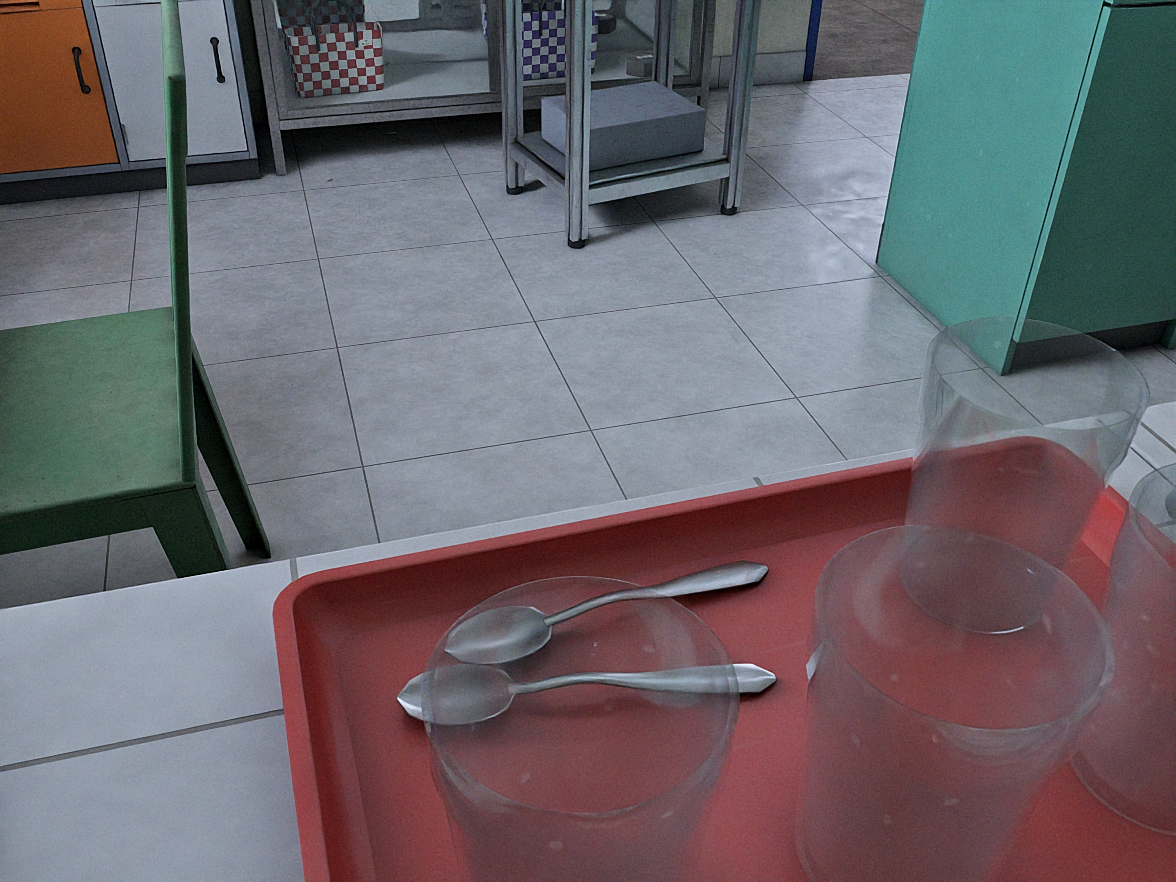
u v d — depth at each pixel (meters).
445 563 0.406
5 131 2.546
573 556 0.421
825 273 2.439
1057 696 0.377
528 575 0.416
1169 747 0.360
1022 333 2.030
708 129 3.169
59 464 1.095
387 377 2.049
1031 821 0.336
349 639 0.392
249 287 2.326
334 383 2.029
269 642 0.395
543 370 2.082
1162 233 1.990
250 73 3.038
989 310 2.103
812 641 0.396
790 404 2.006
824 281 2.407
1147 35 1.731
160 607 0.408
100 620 0.402
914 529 0.449
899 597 0.416
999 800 0.342
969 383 2.079
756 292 2.357
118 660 0.386
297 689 0.352
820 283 2.399
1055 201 1.878
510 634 0.393
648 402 2.001
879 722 0.367
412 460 1.842
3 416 1.161
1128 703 0.375
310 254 2.458
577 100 2.302
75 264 2.397
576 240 2.493
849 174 2.916
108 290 2.303
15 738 0.357
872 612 0.409
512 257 2.467
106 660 0.386
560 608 0.407
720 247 2.533
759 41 3.435
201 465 1.817
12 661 0.384
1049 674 0.385
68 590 1.569
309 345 2.137
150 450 1.118
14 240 2.489
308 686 0.360
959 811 0.338
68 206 2.646
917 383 2.075
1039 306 2.003
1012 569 0.430
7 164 2.589
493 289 2.341
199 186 2.758
